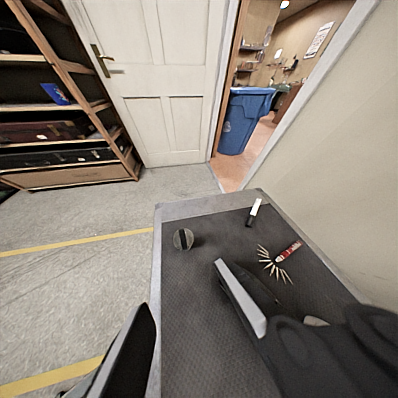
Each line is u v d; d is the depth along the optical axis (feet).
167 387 0.429
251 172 1.953
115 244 2.595
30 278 2.141
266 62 15.189
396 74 0.628
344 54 0.795
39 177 3.359
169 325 0.540
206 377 0.444
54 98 2.031
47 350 1.562
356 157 0.813
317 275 0.680
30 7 1.758
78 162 3.186
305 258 0.747
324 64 0.874
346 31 0.749
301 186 1.215
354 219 0.870
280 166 1.425
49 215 3.171
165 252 0.774
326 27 9.338
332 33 9.097
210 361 0.469
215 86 3.056
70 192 3.846
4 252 2.471
